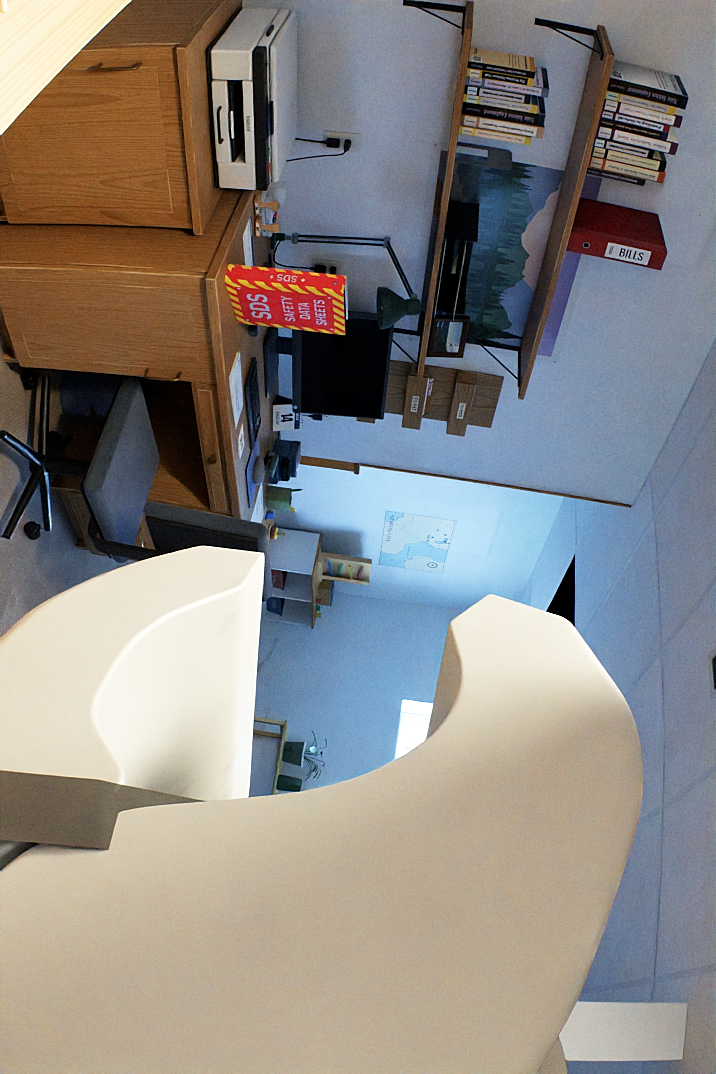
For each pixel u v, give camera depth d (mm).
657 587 3084
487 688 101
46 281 2061
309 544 5816
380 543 5887
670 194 2245
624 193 2283
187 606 114
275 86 1824
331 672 6217
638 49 1855
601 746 91
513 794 81
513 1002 57
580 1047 1944
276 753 5869
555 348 2896
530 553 5713
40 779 73
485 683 102
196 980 57
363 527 5754
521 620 132
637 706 3103
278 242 2628
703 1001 1909
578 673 112
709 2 1669
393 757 5882
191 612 115
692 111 1980
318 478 5356
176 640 113
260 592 153
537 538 5549
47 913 60
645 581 3255
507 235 2511
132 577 123
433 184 2391
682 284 2531
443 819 77
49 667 92
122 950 58
